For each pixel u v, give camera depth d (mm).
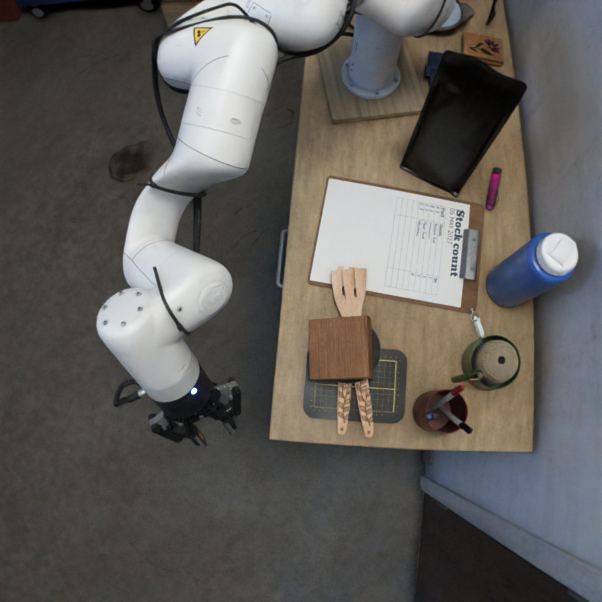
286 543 1559
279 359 864
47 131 1961
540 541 732
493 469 1023
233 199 1869
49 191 1888
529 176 969
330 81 987
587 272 720
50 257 1817
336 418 835
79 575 1520
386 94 968
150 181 520
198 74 481
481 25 1053
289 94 1987
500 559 905
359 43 857
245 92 479
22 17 2145
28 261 1813
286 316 883
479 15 1061
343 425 818
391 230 918
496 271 842
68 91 2013
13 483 1600
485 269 903
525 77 989
